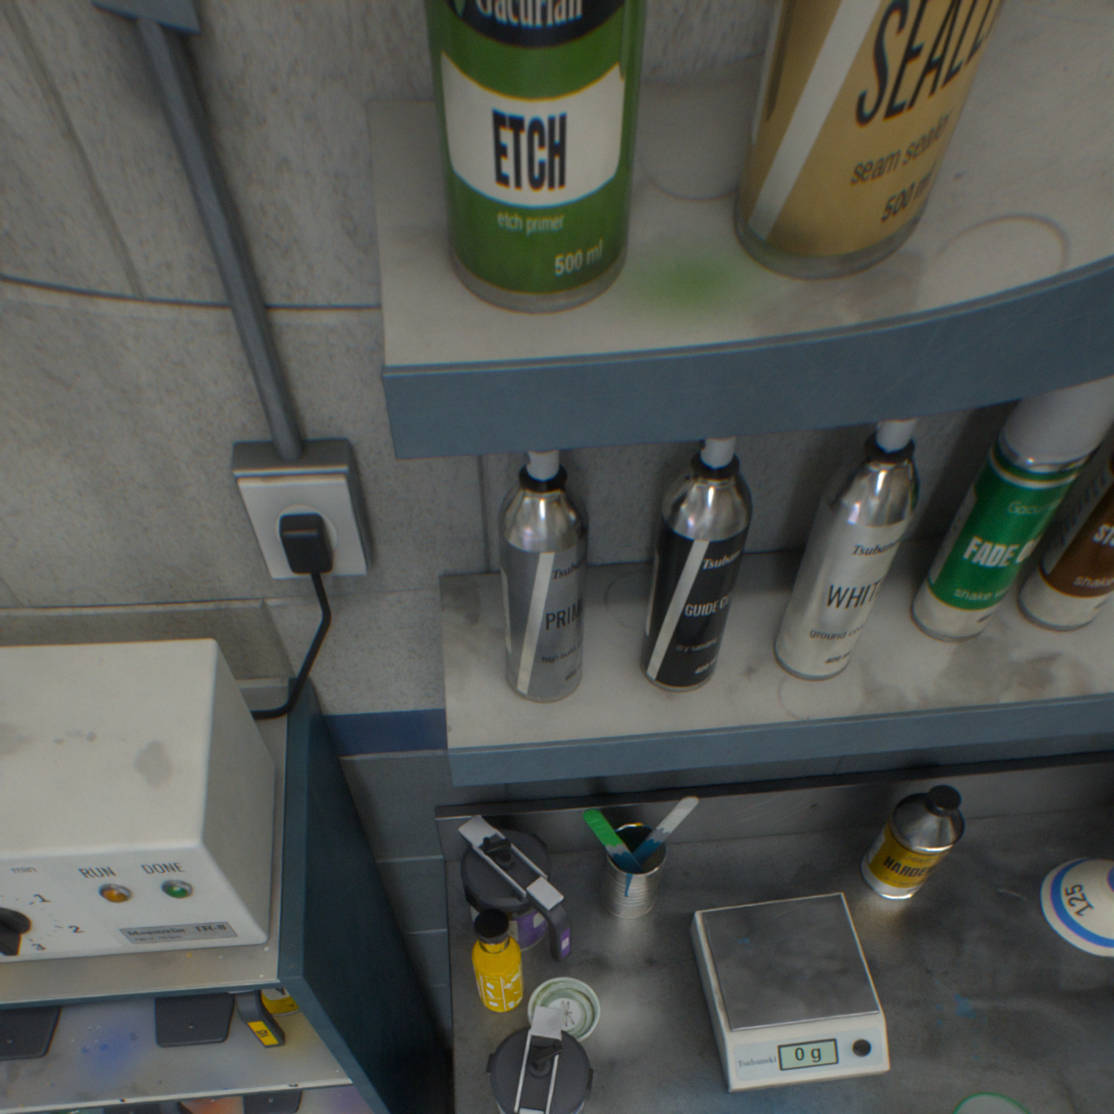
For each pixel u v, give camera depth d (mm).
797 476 738
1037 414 603
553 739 714
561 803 1103
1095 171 488
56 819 620
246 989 802
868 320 465
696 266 486
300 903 775
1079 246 472
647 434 473
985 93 515
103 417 658
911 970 1110
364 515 718
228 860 669
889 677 736
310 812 831
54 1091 1000
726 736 703
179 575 775
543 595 631
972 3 429
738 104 529
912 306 467
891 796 1139
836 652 709
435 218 503
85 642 835
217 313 608
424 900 1321
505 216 445
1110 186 483
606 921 1145
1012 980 1103
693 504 591
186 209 568
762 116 461
